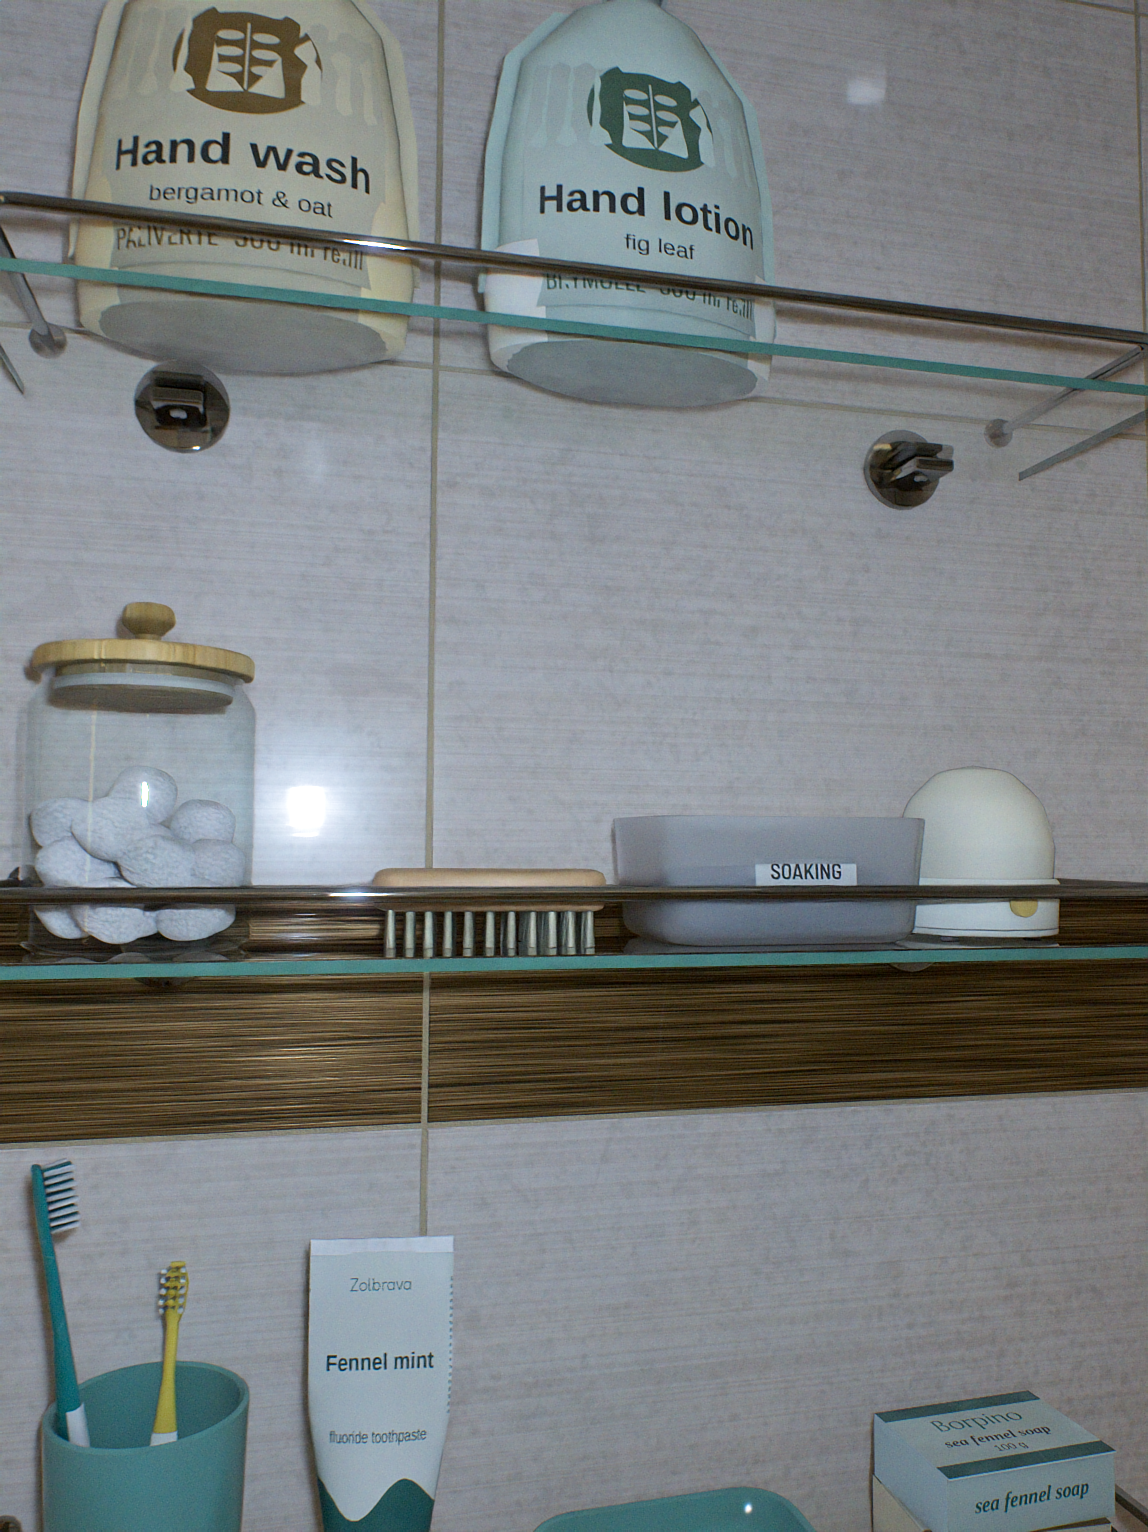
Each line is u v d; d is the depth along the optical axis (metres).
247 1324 0.519
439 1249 0.459
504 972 0.556
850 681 0.608
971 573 0.629
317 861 0.540
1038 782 0.630
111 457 0.530
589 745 0.573
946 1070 0.607
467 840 0.556
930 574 0.623
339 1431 0.448
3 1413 0.495
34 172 0.530
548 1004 0.560
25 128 0.531
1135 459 0.658
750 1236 0.576
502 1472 0.541
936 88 0.644
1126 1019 0.633
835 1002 0.595
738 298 0.500
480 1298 0.544
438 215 0.574
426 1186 0.542
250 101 0.455
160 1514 0.408
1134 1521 0.615
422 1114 0.544
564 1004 0.562
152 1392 0.472
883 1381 0.587
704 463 0.597
